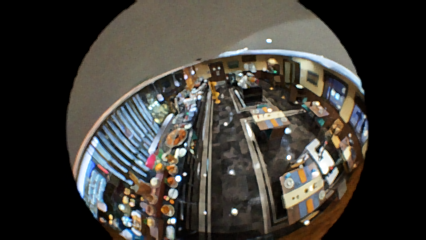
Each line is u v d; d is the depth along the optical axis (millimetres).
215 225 1272
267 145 2285
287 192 944
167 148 2010
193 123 2640
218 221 1342
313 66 1837
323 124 1651
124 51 53
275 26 344
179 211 1049
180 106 2741
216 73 7021
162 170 1393
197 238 737
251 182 1883
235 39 273
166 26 60
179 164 1620
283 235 586
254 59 5979
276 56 4301
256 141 2709
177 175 1448
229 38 247
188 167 1838
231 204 1607
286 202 830
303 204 652
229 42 335
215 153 2755
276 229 823
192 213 1353
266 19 65
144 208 932
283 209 1134
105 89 107
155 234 495
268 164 2081
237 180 2013
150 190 1131
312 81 2318
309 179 893
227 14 64
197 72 6857
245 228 1092
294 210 666
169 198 1127
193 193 1701
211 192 1916
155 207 898
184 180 1545
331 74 1019
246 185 1863
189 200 1457
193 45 249
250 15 62
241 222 1229
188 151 2014
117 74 106
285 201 851
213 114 4328
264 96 4623
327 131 1893
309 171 989
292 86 3194
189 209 1326
